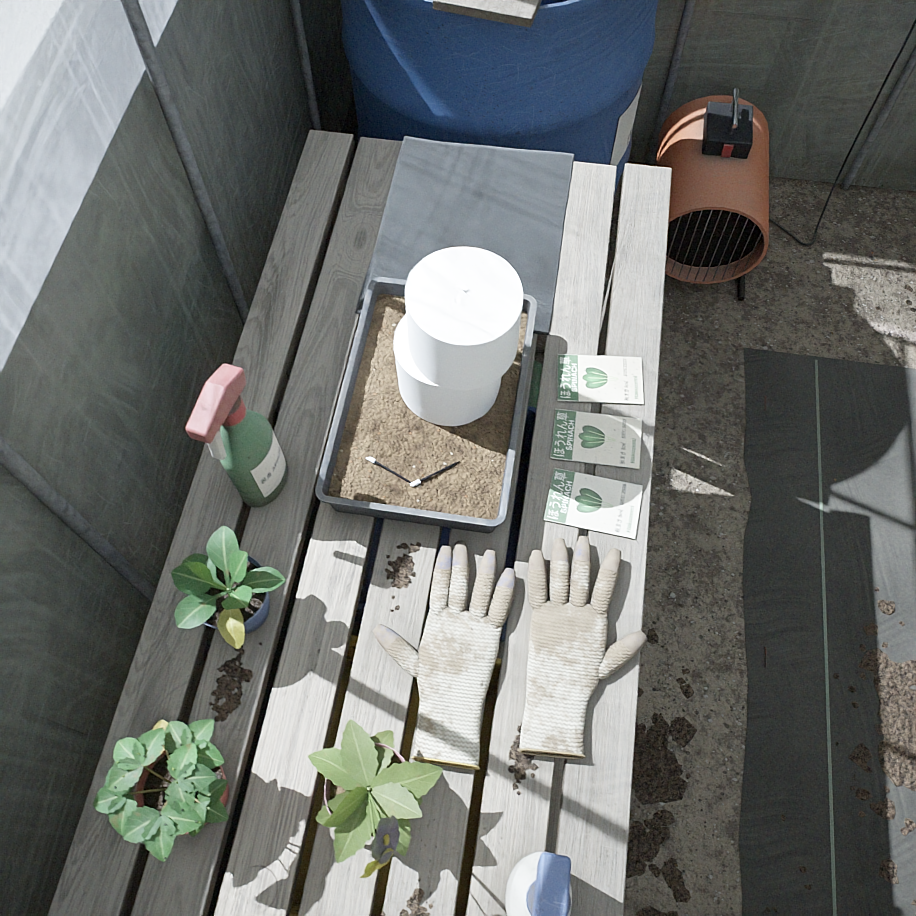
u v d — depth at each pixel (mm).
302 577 1029
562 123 1441
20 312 955
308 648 989
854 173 2192
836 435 1913
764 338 2037
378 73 1446
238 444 949
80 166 1032
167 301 1318
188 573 905
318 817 854
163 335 1174
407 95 1433
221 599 949
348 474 1049
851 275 2118
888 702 1645
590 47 1338
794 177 2269
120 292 1170
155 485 1367
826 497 1846
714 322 2061
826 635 1708
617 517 1054
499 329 910
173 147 1267
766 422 1932
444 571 1009
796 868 1520
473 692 944
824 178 2266
